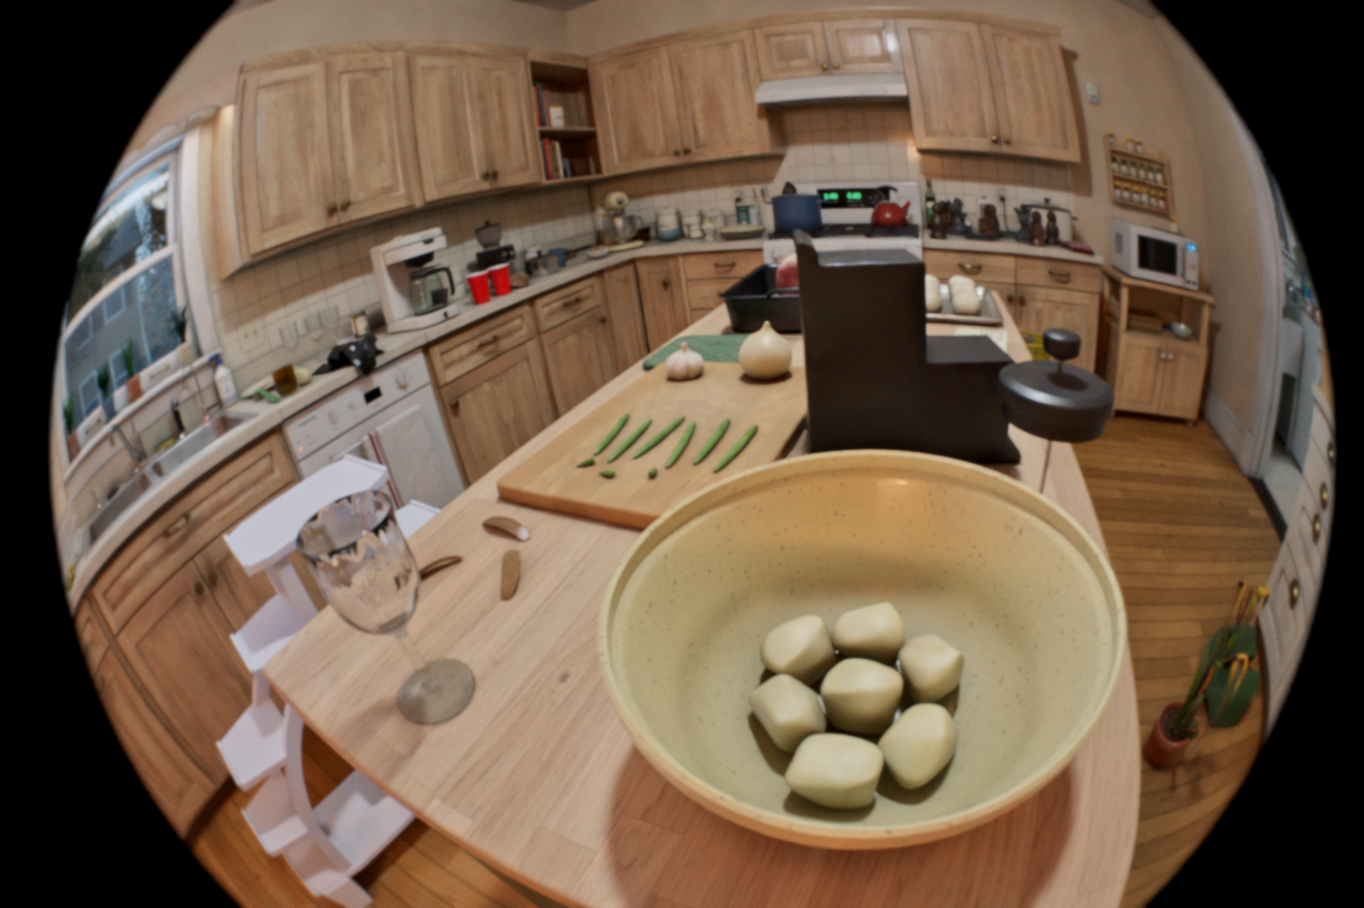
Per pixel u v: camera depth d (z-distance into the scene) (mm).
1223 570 1216
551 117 2614
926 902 174
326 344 1863
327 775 1104
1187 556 1364
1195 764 669
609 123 2830
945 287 1233
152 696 690
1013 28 1685
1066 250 1980
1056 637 234
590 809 258
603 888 210
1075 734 149
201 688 889
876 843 133
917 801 219
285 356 1681
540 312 2272
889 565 351
